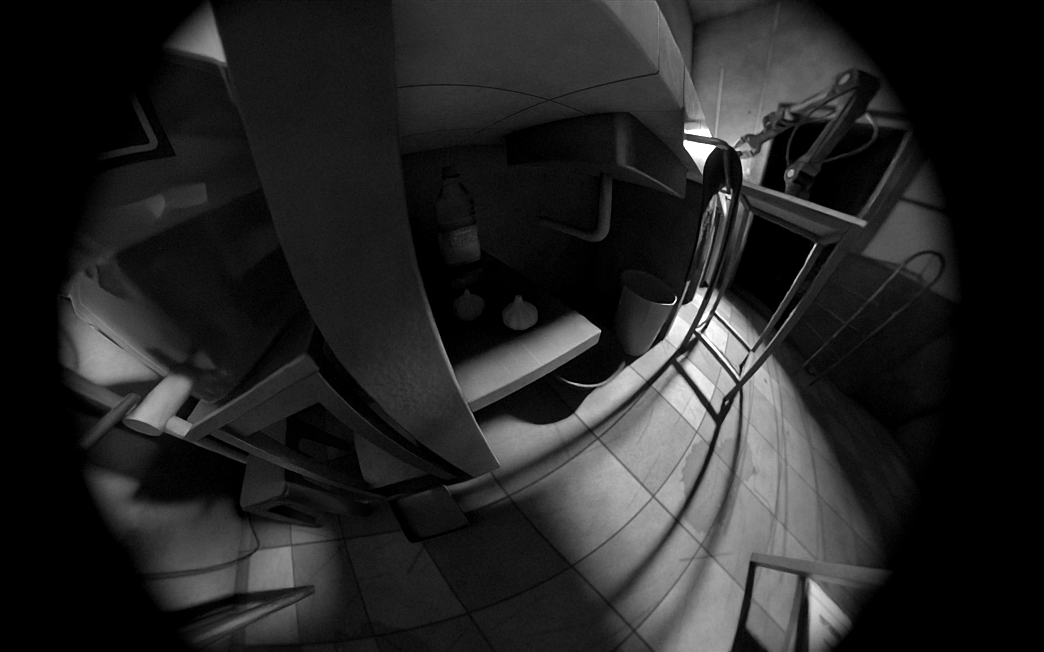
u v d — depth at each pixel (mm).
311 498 152
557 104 135
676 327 837
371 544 201
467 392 254
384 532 249
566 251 864
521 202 621
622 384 641
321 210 52
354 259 80
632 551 196
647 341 664
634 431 501
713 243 905
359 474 381
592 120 160
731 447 309
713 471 283
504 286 439
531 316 319
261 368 72
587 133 186
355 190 58
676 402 539
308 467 149
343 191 54
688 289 1008
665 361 688
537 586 165
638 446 459
